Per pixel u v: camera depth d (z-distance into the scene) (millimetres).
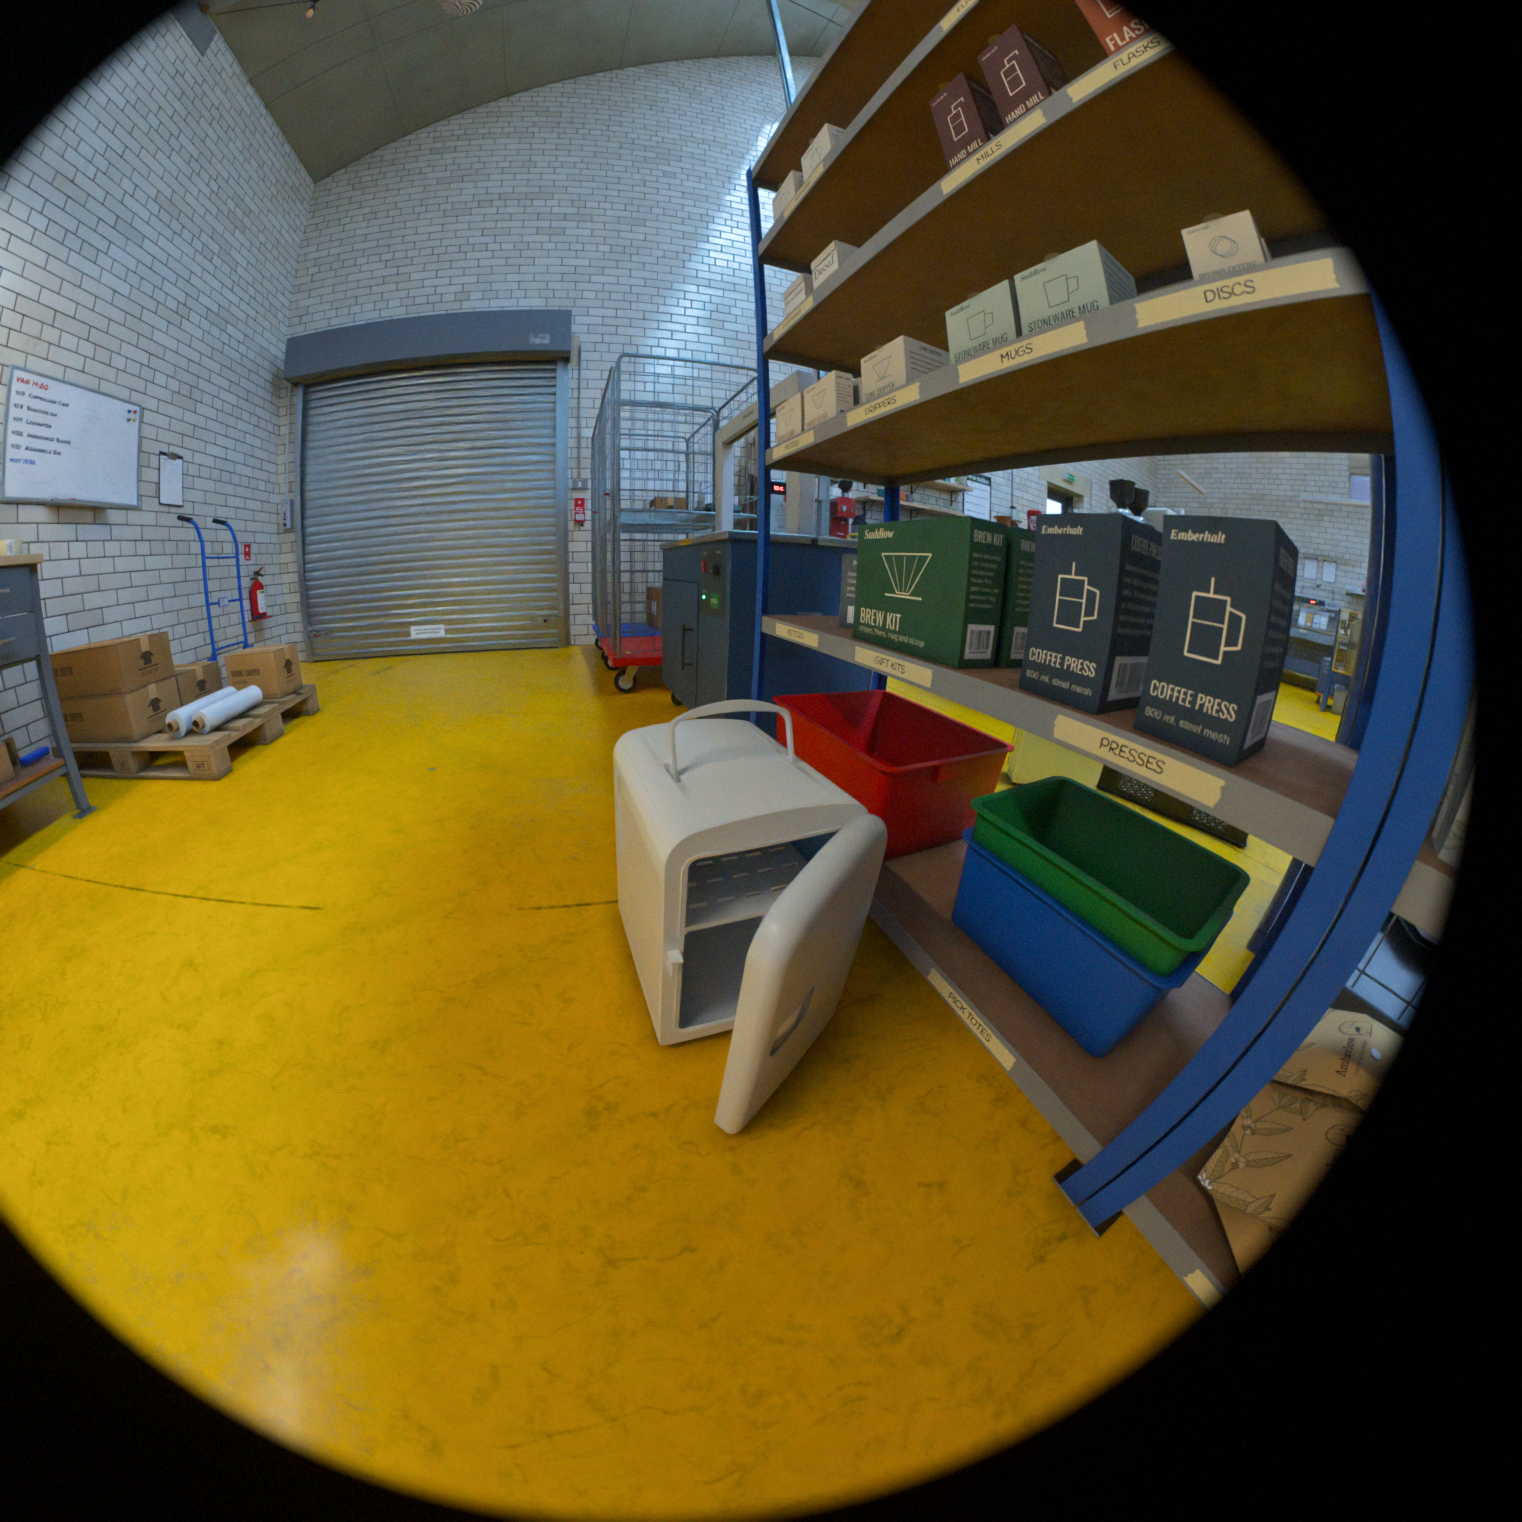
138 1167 194
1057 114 153
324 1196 279
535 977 689
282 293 2410
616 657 2334
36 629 700
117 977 446
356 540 3280
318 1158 323
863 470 1122
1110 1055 322
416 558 3415
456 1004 615
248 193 1517
